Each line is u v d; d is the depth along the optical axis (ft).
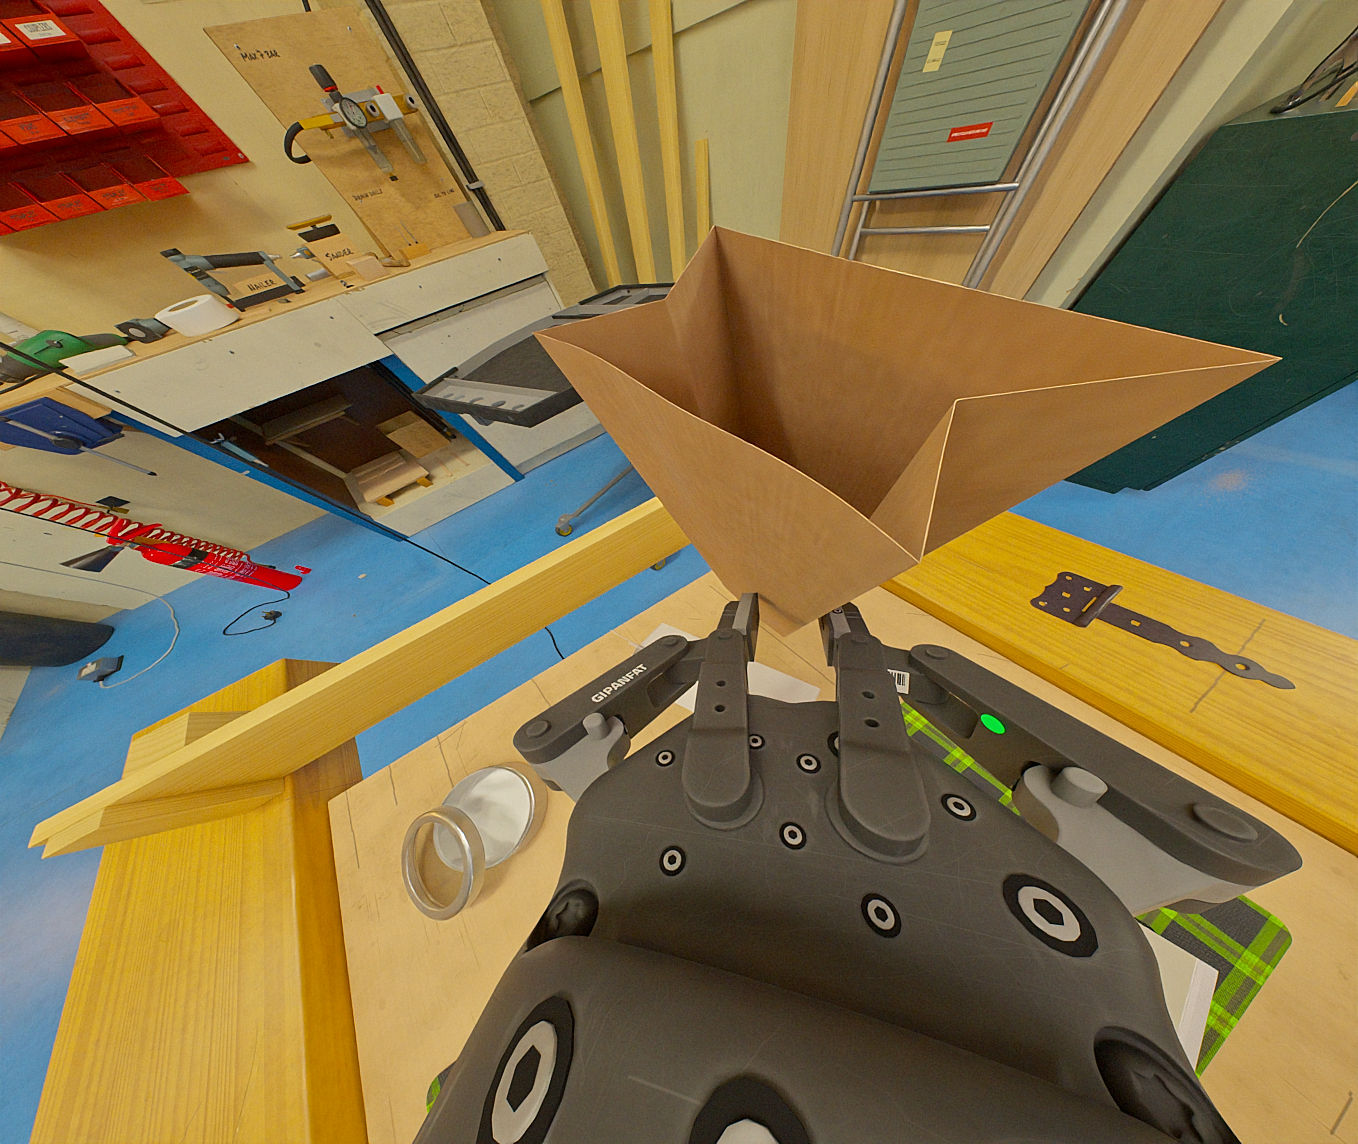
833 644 0.367
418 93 3.175
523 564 4.414
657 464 0.265
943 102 1.983
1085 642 1.002
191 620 4.857
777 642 1.252
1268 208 1.934
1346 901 0.713
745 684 0.278
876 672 0.264
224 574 4.275
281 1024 0.804
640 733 1.143
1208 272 2.210
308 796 1.159
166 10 2.747
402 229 3.653
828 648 0.371
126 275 3.425
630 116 3.121
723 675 0.280
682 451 0.186
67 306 3.363
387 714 1.215
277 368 3.148
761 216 3.447
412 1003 0.852
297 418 4.556
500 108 3.529
